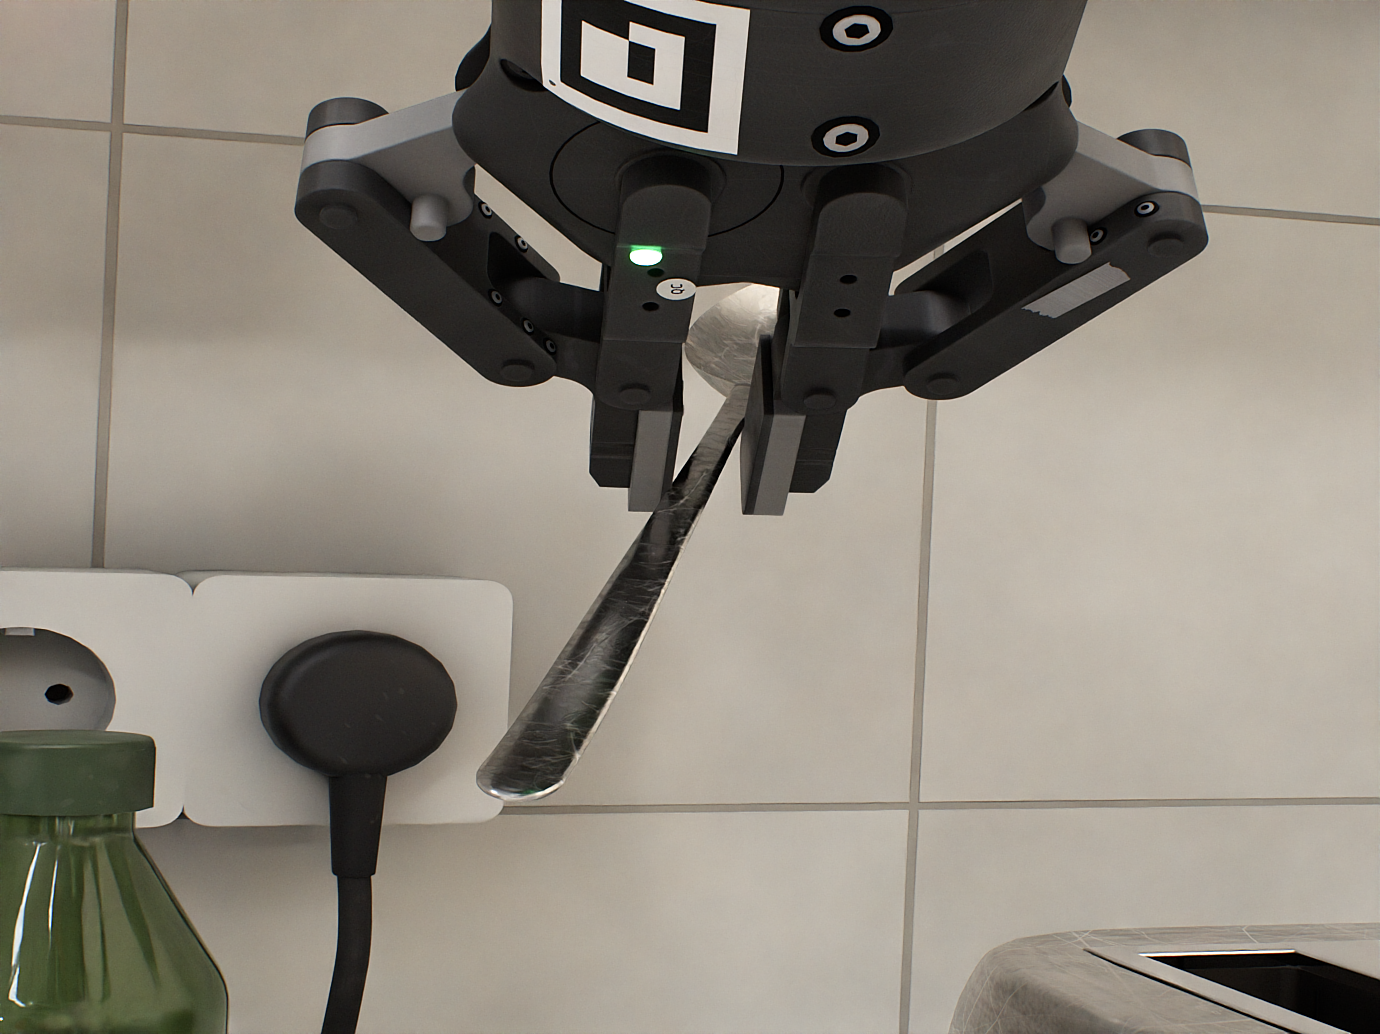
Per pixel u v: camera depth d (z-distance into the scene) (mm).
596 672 379
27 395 555
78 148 558
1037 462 634
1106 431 640
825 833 617
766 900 613
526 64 310
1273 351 655
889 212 336
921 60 289
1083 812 640
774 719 613
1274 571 656
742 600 610
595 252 357
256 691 525
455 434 586
